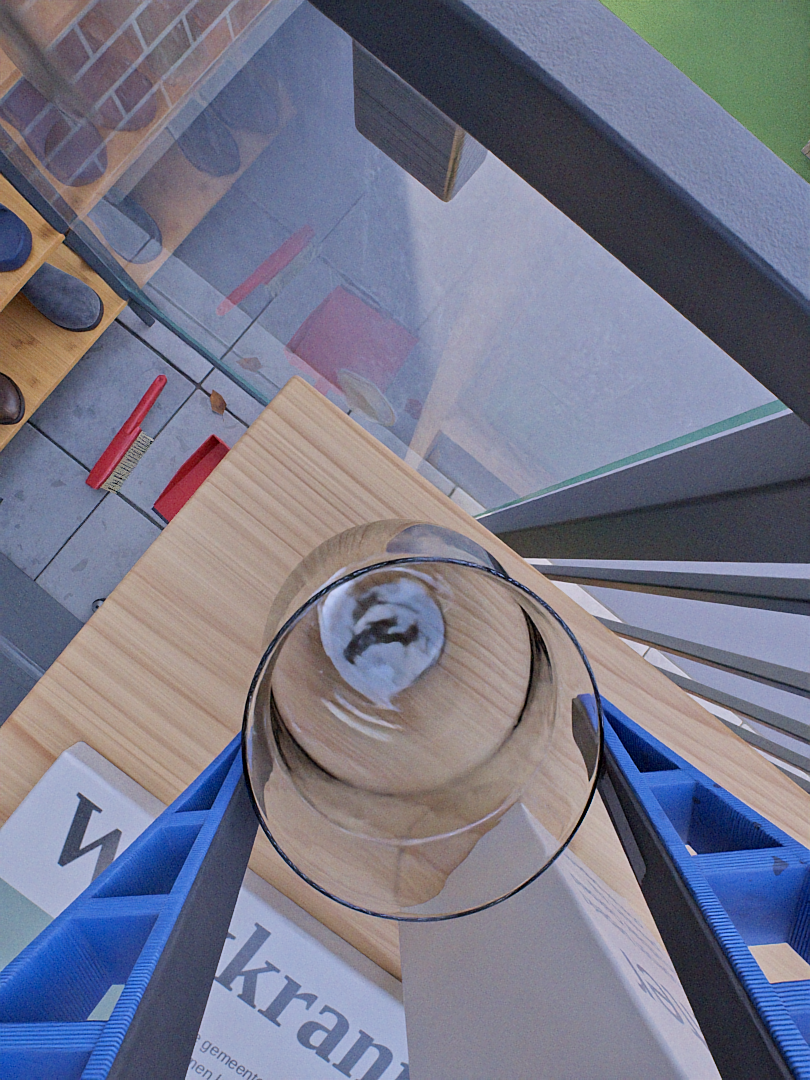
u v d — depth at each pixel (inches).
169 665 7.23
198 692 7.25
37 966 2.41
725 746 7.74
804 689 11.66
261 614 7.33
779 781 7.78
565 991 4.43
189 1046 2.41
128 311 41.11
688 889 2.31
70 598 40.46
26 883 6.61
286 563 7.36
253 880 7.06
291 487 7.38
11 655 30.99
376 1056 6.86
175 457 41.20
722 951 2.04
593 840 7.58
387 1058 6.87
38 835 6.63
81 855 6.66
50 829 6.64
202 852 2.87
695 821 2.97
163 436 41.17
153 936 2.41
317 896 7.31
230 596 7.30
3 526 40.27
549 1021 4.33
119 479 40.32
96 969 2.70
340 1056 6.83
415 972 6.15
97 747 7.15
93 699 7.16
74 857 6.66
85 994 2.64
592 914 5.12
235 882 3.14
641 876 2.77
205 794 3.47
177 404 41.26
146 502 41.01
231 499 7.32
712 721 7.73
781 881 2.36
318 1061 6.81
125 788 6.87
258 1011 6.77
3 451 40.34
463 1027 4.97
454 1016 5.16
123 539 40.82
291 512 7.38
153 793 7.19
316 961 6.83
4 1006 2.27
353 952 7.18
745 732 21.68
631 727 3.41
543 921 5.22
